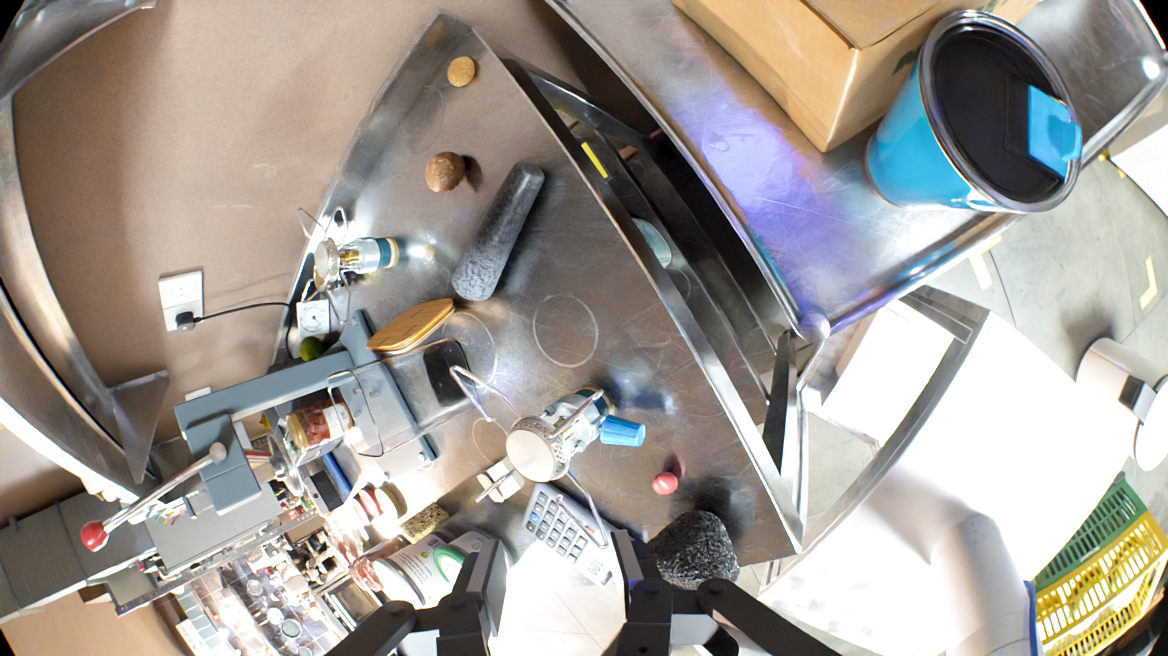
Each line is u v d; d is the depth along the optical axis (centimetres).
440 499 58.9
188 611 178.8
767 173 27.7
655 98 30.4
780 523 30.7
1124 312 33.6
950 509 24.5
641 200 65.7
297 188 45.4
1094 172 33.4
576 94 54.0
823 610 33.6
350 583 362.4
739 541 33.3
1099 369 39.0
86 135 11.5
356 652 6.6
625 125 70.0
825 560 32.7
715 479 33.2
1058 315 54.0
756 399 63.5
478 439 48.9
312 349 65.2
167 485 27.0
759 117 26.6
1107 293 38.8
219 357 66.7
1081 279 46.1
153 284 35.6
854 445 99.5
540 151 34.3
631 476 37.9
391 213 47.8
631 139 77.2
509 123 35.2
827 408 80.6
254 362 81.2
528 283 38.6
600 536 39.8
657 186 94.4
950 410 23.9
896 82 13.5
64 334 21.9
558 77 56.3
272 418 73.4
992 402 21.4
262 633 271.2
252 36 20.7
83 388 27.6
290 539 232.6
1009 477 20.4
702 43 26.8
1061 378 16.3
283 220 49.0
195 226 35.5
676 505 36.0
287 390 49.1
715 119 28.5
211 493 32.7
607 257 33.6
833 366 86.5
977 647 11.4
